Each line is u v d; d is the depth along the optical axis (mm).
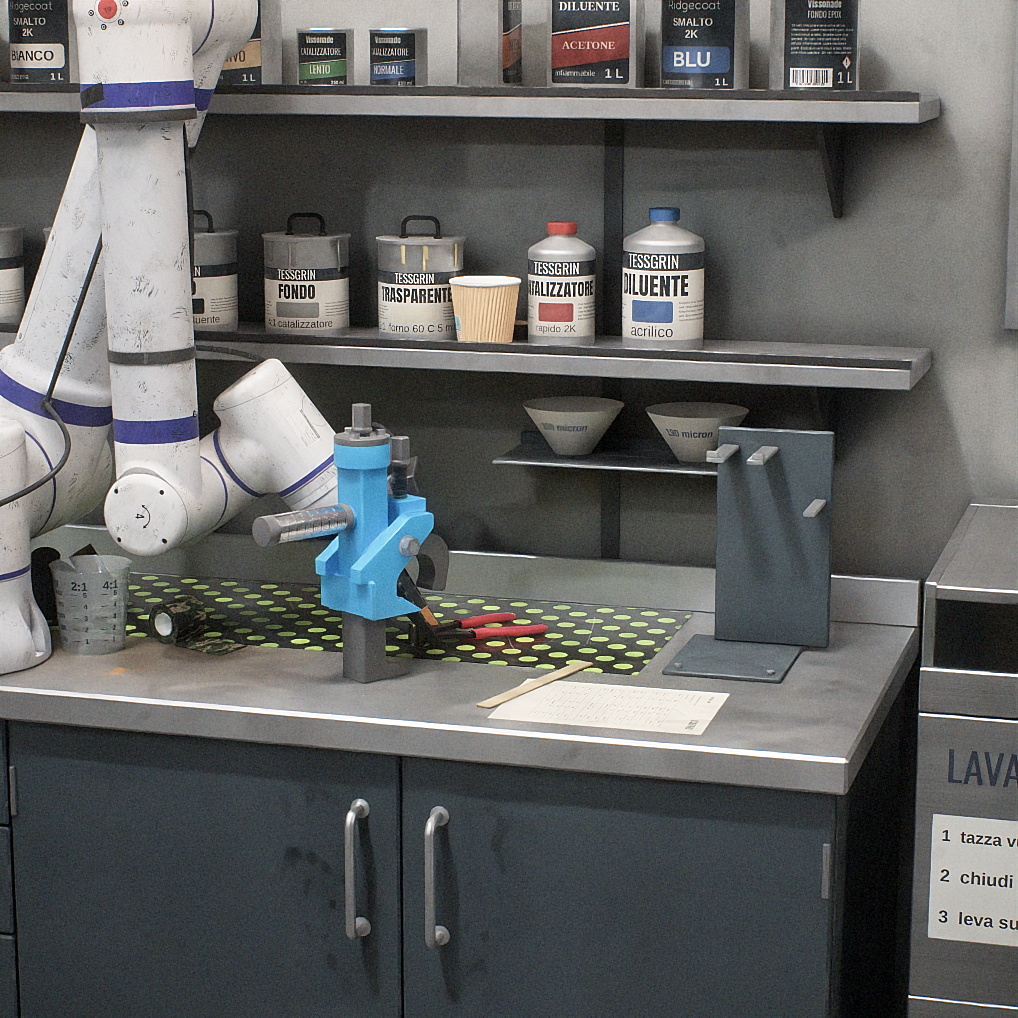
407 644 3008
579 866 2687
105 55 2715
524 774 2685
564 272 3030
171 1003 2867
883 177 3041
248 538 3339
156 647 2998
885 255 3058
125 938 2868
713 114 2885
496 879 2718
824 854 2599
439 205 3211
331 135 3235
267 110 3041
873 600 3108
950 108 3001
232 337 3113
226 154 3282
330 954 2795
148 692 2801
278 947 2813
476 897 2730
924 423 3085
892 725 3023
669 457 3131
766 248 3099
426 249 3064
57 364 2934
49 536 3424
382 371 3277
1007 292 3008
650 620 3128
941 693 2602
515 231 3188
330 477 2932
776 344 3093
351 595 2816
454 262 3091
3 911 2909
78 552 3167
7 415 2978
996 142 2993
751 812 2619
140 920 2858
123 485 2817
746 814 2621
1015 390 3044
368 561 2787
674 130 3104
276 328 3143
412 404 3274
